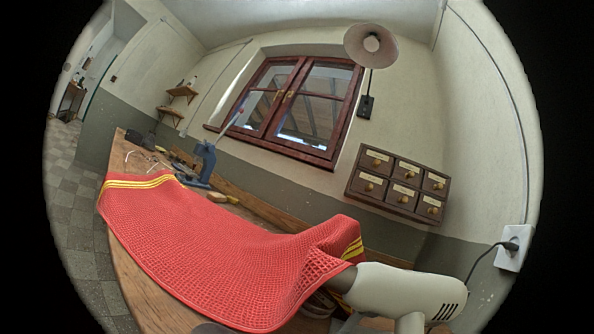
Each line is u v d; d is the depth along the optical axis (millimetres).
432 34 483
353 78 848
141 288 68
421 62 596
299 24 1033
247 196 691
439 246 298
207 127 951
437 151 479
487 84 137
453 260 199
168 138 1243
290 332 113
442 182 320
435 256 292
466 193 253
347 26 878
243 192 704
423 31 528
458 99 342
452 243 240
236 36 1375
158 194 297
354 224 273
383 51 338
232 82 1080
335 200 590
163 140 1292
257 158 767
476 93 210
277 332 108
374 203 398
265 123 962
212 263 194
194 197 450
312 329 125
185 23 1116
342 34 863
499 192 110
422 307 71
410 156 525
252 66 1179
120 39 1031
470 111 263
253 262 252
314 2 743
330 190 608
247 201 684
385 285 105
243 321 107
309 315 151
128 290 51
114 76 679
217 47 1611
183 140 1094
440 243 300
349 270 138
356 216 545
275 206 665
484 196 166
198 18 1051
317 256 154
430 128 513
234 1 827
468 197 238
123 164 284
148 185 296
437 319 51
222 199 564
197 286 128
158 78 1293
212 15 1019
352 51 380
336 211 577
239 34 1333
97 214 473
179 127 1199
